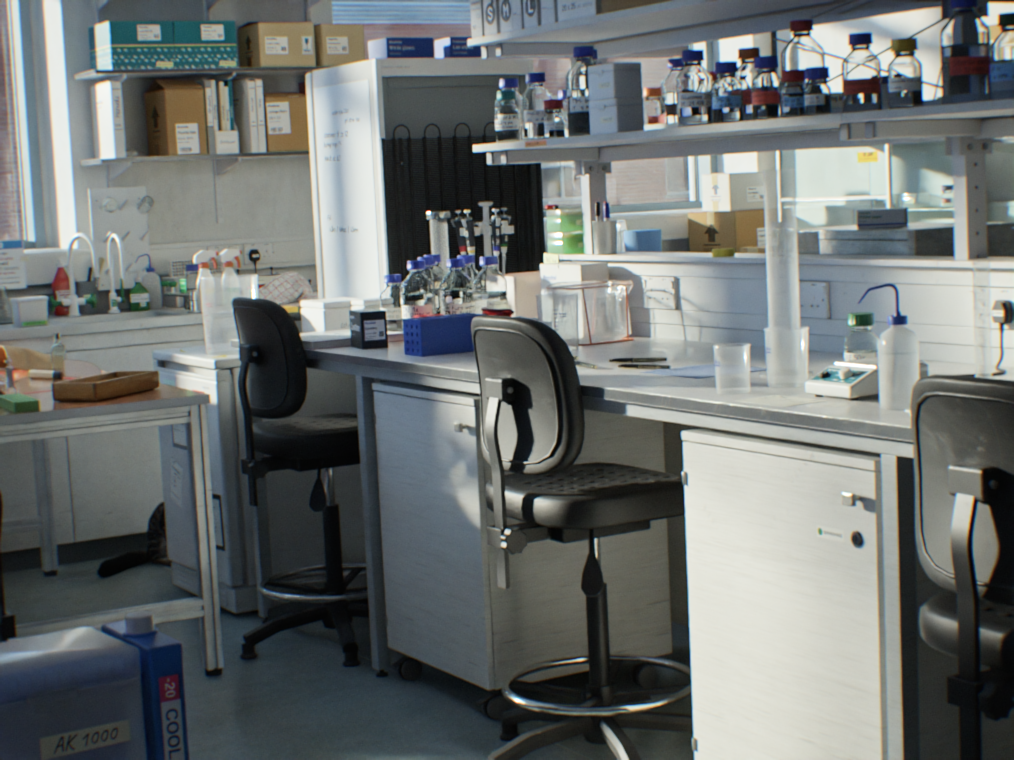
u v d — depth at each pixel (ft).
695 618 12.245
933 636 9.652
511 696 13.499
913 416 9.634
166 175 25.136
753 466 11.540
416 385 15.821
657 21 15.040
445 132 19.885
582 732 13.678
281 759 14.247
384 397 16.007
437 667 15.619
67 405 16.238
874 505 10.581
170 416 16.497
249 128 24.731
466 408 14.733
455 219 19.228
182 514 20.063
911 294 13.442
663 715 13.756
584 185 17.228
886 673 10.703
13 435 15.780
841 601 10.917
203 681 16.673
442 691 15.966
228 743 14.731
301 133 25.080
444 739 14.567
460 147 19.991
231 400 18.935
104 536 22.516
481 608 14.835
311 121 20.855
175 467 20.103
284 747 14.555
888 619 10.456
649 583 15.598
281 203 26.028
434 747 14.370
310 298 24.015
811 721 11.272
